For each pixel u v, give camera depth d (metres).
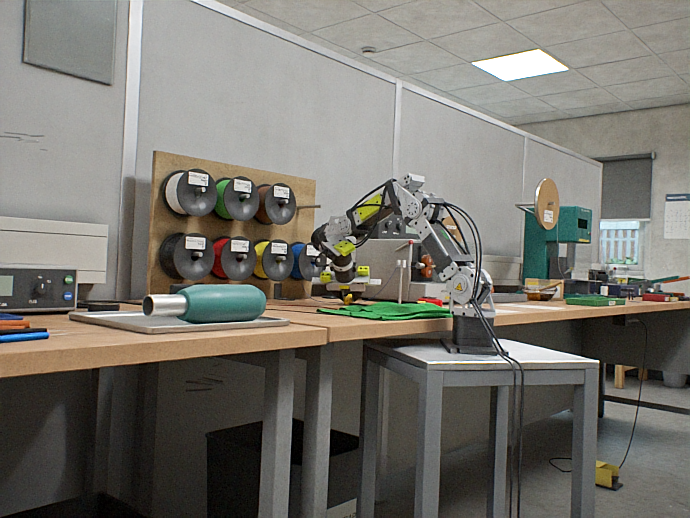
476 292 1.395
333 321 1.313
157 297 1.033
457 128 2.978
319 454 1.261
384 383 2.587
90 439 1.587
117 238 1.692
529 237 3.116
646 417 4.376
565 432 3.859
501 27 4.241
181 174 1.668
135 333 0.975
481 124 3.147
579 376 1.322
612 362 3.854
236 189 1.765
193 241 1.661
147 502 1.685
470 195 3.083
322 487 1.270
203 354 0.959
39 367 0.777
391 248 2.076
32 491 1.543
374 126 2.508
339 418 2.387
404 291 2.034
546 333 3.788
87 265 1.577
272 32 2.086
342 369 2.394
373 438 1.530
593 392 1.330
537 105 6.182
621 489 2.883
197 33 1.870
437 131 2.850
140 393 1.683
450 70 5.199
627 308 2.527
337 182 2.350
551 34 4.331
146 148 1.751
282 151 2.137
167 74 1.797
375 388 1.531
